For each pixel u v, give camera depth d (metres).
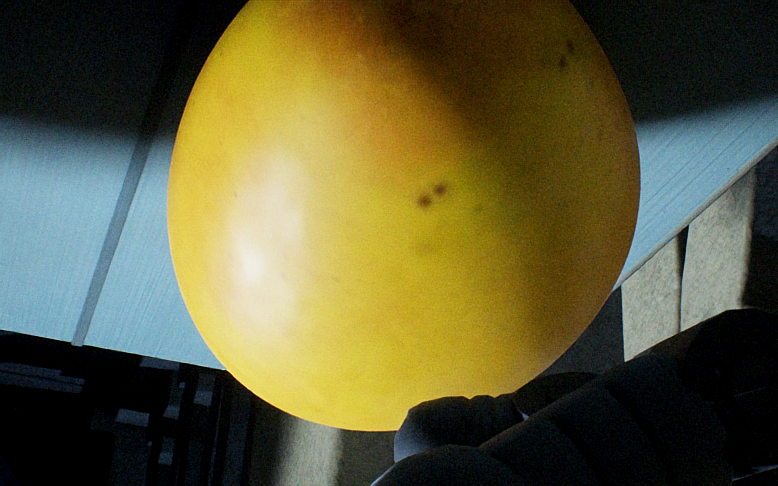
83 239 0.433
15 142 0.385
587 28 0.282
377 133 0.264
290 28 0.267
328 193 0.271
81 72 0.352
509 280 0.281
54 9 0.330
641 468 0.170
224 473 1.535
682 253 0.585
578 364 0.744
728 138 0.351
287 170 0.272
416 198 0.269
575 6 0.311
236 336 0.300
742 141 0.351
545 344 0.297
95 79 0.354
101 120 0.371
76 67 0.350
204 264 0.295
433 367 0.292
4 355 2.200
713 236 0.555
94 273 0.453
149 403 2.214
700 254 0.563
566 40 0.270
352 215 0.272
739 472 0.178
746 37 0.315
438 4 0.260
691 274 0.567
